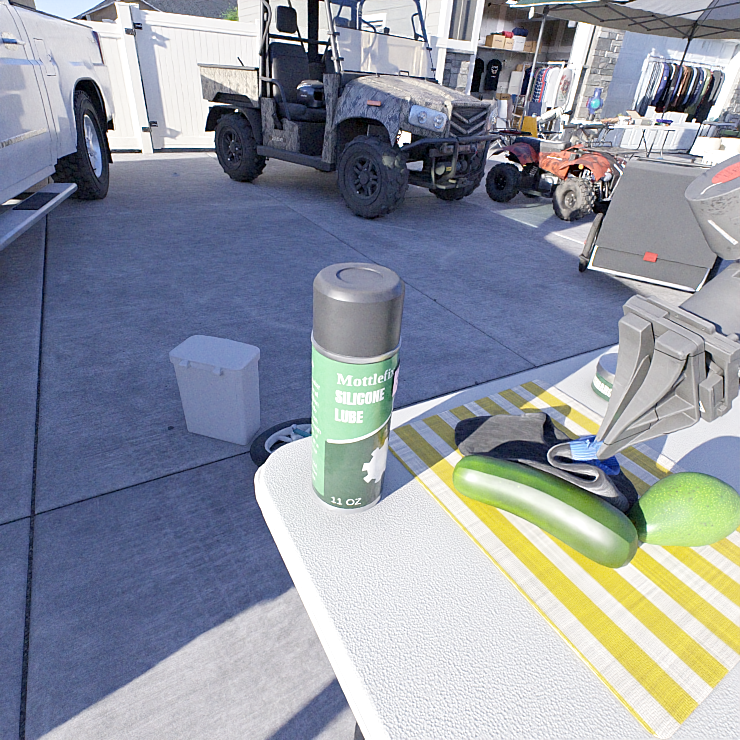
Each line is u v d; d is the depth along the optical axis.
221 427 1.506
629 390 0.356
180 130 6.468
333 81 3.783
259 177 5.449
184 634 1.012
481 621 0.320
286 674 0.958
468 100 4.069
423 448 0.467
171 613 1.049
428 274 3.033
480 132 4.137
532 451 0.456
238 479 1.406
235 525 1.263
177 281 2.665
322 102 4.458
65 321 2.176
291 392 1.808
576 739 0.265
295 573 0.365
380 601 0.328
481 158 4.668
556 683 0.290
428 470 0.441
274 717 0.892
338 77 3.804
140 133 6.216
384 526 0.383
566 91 9.508
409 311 2.521
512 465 0.392
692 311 0.336
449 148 3.861
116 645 0.984
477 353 2.171
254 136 4.651
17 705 0.889
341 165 4.026
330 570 0.346
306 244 3.404
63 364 1.870
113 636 0.999
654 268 2.661
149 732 0.860
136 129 6.216
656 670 0.299
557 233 4.148
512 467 0.389
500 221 4.386
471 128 4.014
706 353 0.333
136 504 1.301
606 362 0.566
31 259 2.806
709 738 0.270
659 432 0.372
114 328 2.149
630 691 0.287
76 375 1.811
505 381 0.587
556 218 4.643
